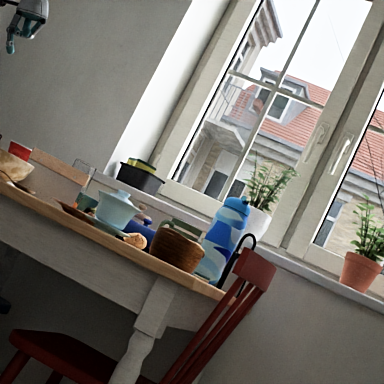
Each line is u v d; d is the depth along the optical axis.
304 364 1.957
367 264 2.035
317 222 2.290
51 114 2.329
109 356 2.095
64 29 2.394
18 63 2.407
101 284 1.442
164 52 2.283
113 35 2.342
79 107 2.310
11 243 1.512
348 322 1.955
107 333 2.113
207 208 2.389
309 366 1.953
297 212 2.336
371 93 2.345
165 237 1.471
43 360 1.553
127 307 1.418
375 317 1.941
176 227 1.649
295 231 2.301
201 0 2.358
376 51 2.397
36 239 1.500
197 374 1.795
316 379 1.940
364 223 2.130
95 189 2.229
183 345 2.051
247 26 2.543
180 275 1.362
